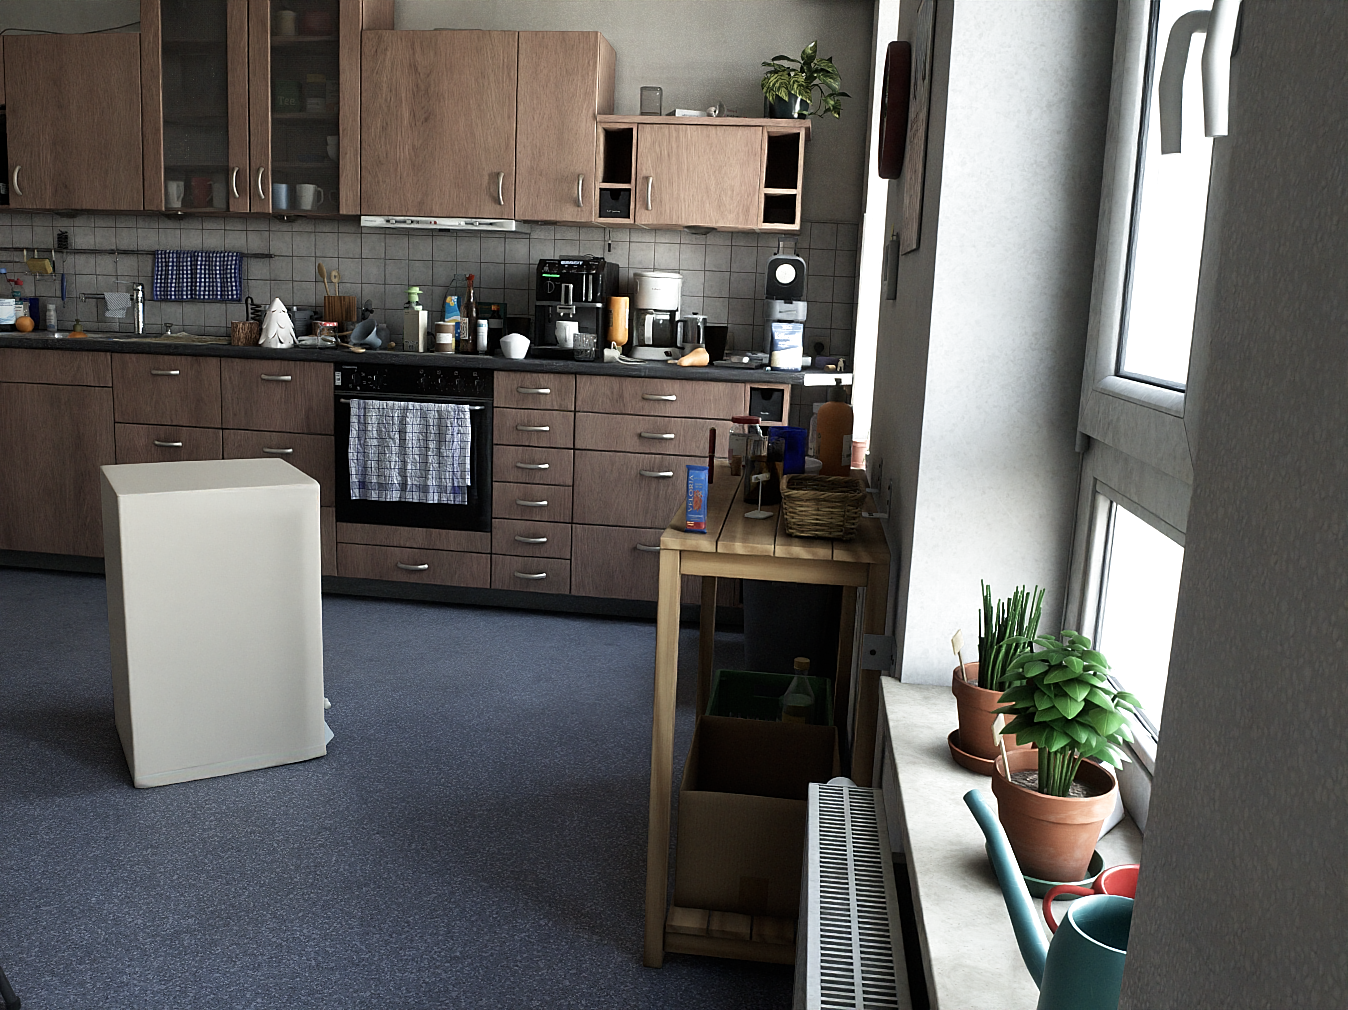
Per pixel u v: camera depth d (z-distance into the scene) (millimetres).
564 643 3724
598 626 3931
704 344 4027
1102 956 735
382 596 4154
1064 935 767
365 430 3883
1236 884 388
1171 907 451
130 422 4053
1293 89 380
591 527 3900
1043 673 1017
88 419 4072
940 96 1563
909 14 2245
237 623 2563
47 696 3029
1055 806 1005
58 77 4100
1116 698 1018
